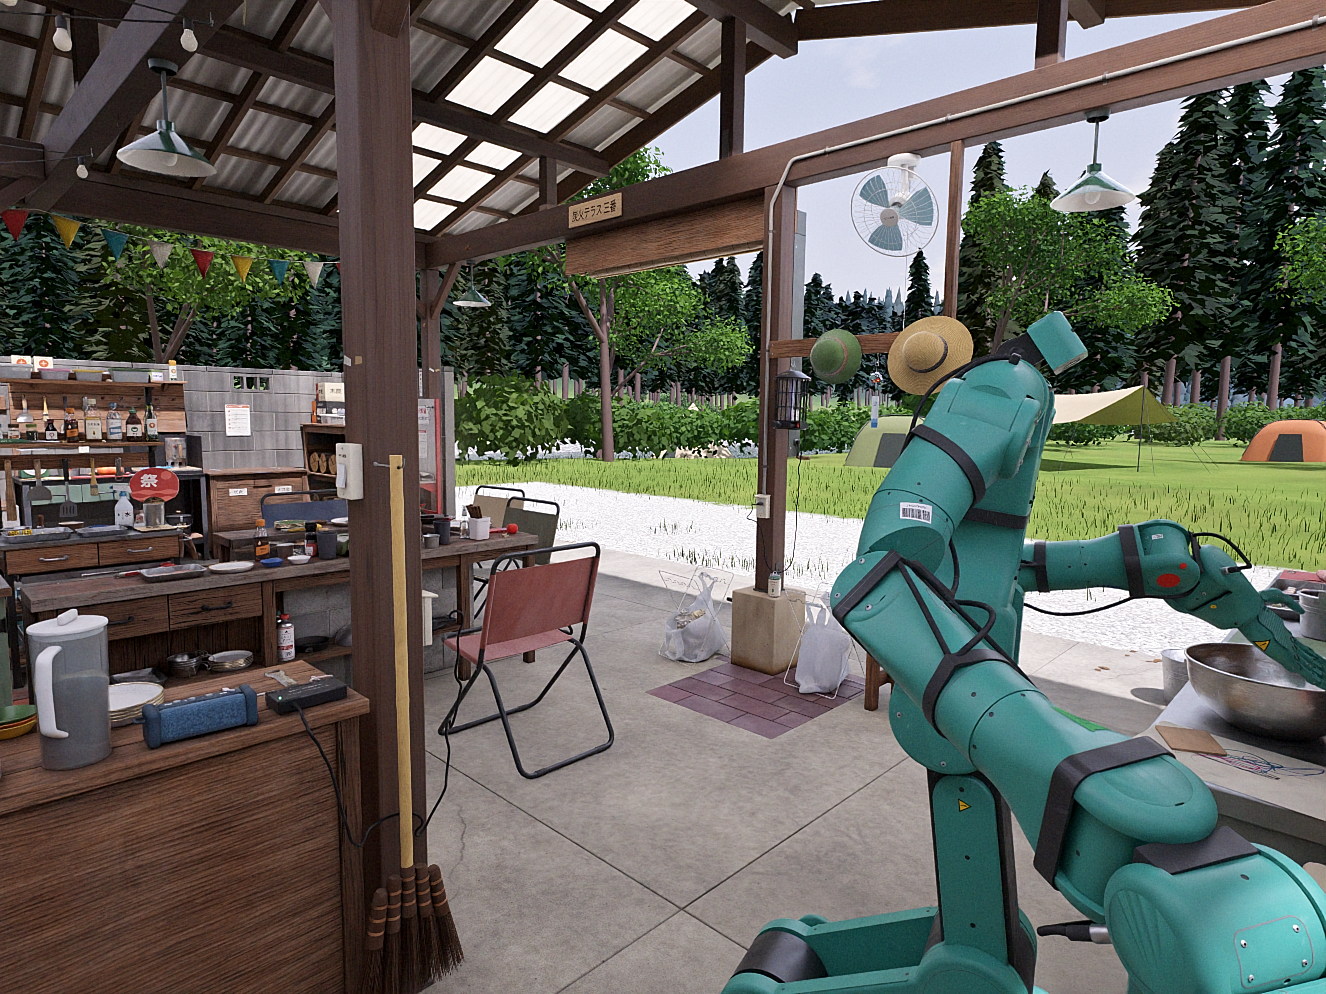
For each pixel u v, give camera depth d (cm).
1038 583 123.1
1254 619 116.6
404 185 165.4
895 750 321.2
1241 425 3489.8
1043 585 122.9
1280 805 108.8
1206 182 4268.9
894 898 222.3
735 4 410.4
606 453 2190.0
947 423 84.1
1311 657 119.3
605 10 426.6
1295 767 120.9
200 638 328.4
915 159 350.4
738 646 426.5
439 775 293.7
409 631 174.8
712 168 428.3
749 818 265.4
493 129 499.4
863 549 79.5
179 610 300.4
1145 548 117.2
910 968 114.3
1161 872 43.3
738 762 308.1
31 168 402.4
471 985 186.3
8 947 123.8
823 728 342.9
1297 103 4029.7
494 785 286.4
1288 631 120.0
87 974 131.9
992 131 323.1
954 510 80.7
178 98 451.5
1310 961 41.1
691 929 207.7
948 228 338.5
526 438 1944.6
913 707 107.9
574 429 2405.9
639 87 513.9
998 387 84.7
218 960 147.1
